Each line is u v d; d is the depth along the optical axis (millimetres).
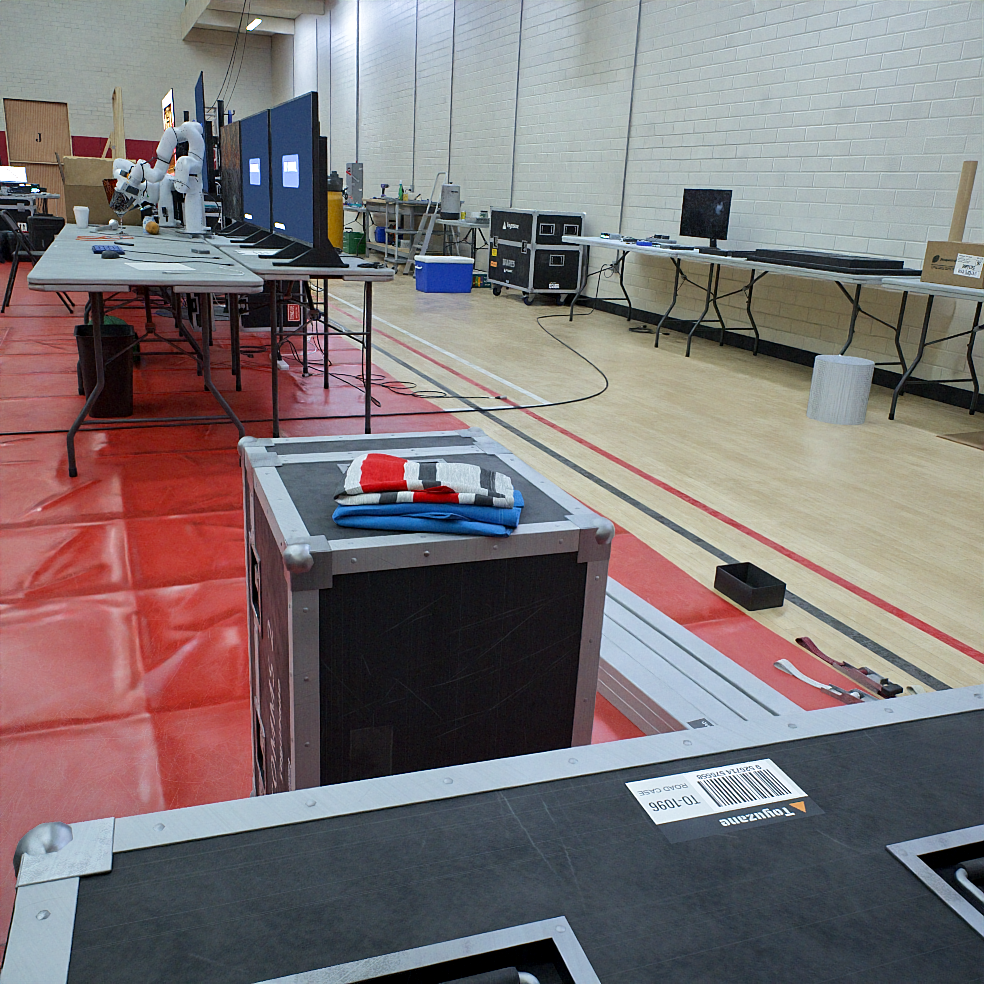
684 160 7777
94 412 4185
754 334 7114
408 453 1418
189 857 510
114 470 3468
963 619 2564
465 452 1439
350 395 4916
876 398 5570
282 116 3975
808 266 5437
